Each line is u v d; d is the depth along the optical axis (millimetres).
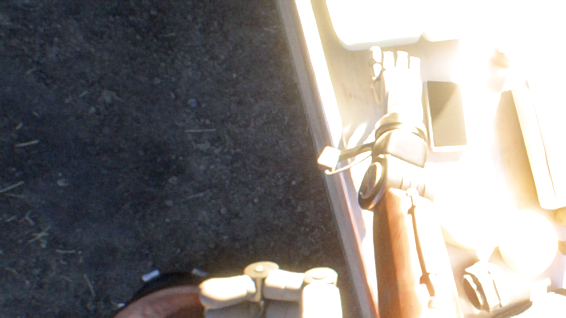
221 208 1135
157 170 1064
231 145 1158
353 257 1085
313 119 1048
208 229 1119
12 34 934
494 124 691
